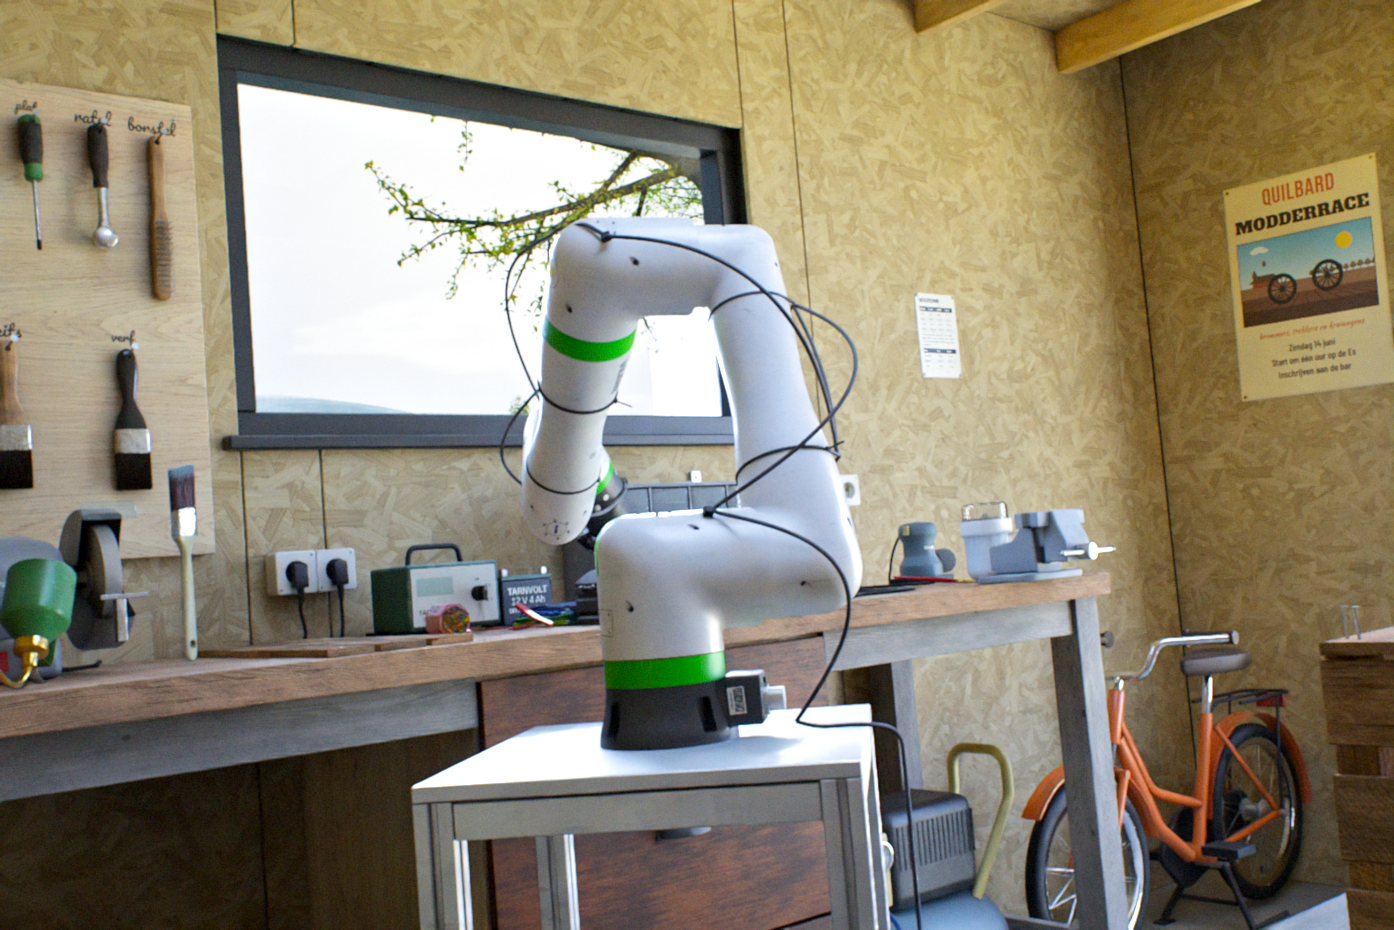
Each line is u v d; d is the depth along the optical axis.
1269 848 3.829
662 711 1.486
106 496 2.148
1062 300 3.834
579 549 2.643
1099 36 3.834
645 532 1.516
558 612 2.218
